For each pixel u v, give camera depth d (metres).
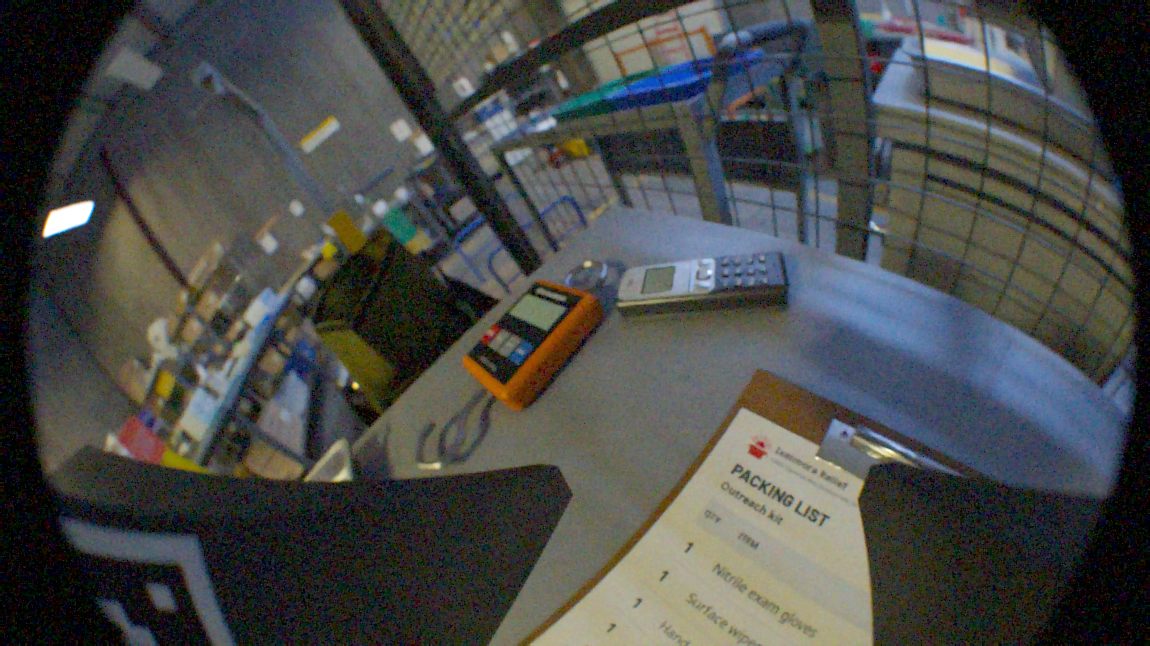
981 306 0.218
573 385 0.260
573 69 4.773
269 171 2.967
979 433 0.090
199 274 2.368
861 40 0.125
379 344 0.378
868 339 0.169
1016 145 0.070
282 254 3.528
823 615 0.088
